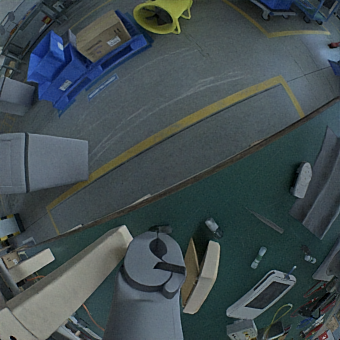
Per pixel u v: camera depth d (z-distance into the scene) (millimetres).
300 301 210
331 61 603
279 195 237
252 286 251
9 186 500
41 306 63
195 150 1002
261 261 247
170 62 998
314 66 705
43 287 85
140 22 839
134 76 1062
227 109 941
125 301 84
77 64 882
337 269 142
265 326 236
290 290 225
